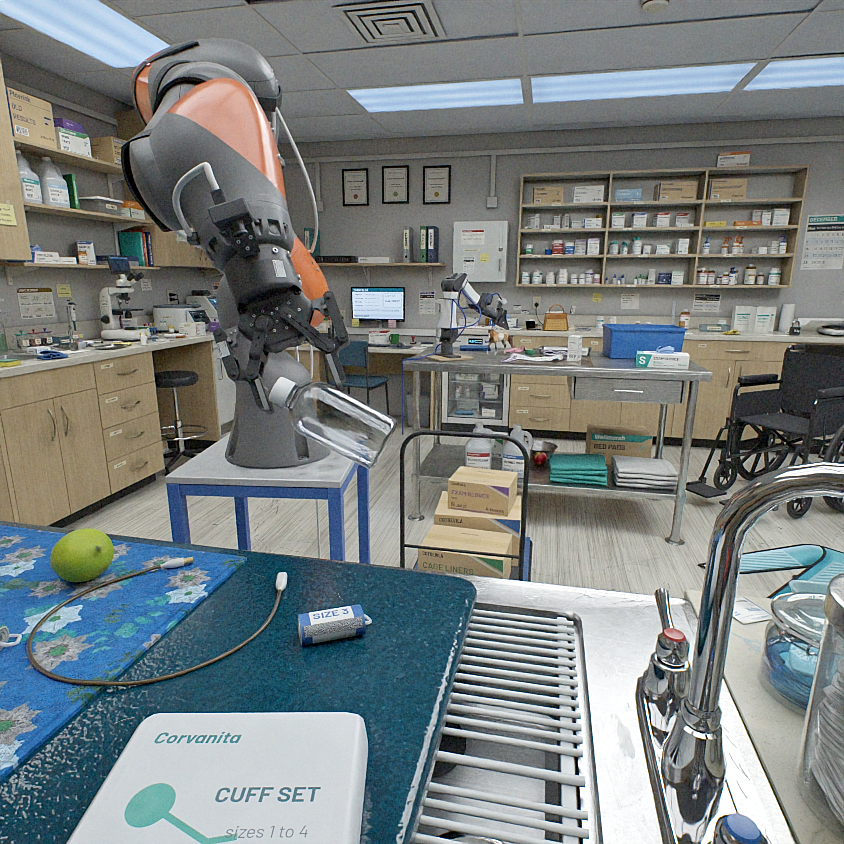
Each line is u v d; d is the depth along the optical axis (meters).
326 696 0.531
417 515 3.248
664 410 3.429
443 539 2.256
